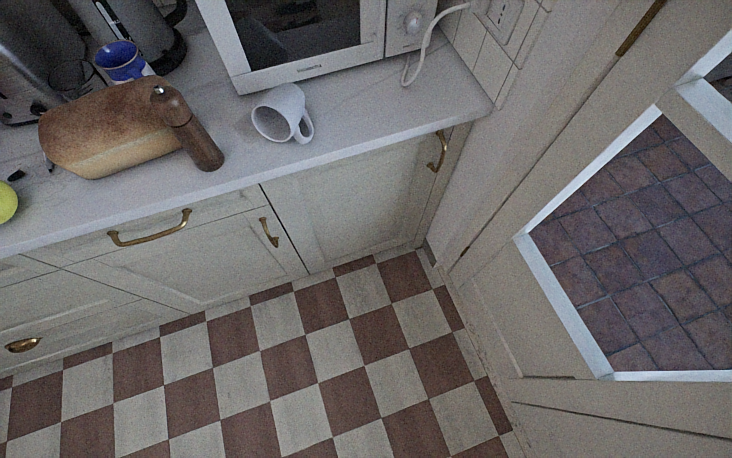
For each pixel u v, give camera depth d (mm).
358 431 1221
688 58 395
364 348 1343
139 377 1315
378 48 650
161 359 1342
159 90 470
